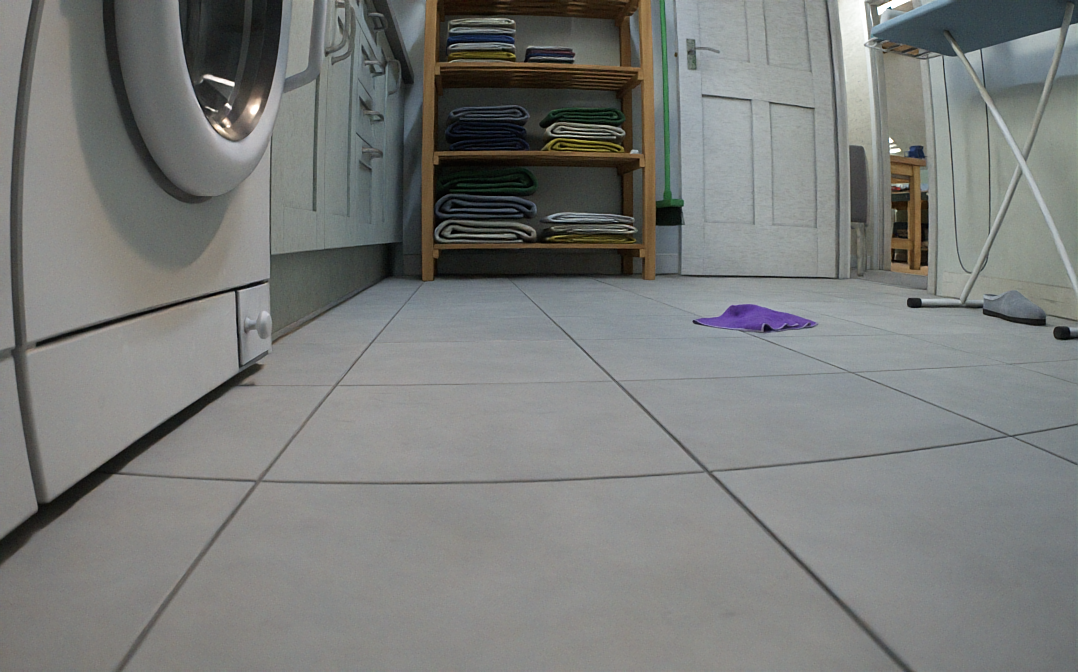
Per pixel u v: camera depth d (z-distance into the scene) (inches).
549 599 12.45
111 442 17.33
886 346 42.10
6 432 11.80
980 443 20.37
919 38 68.28
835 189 120.47
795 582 12.54
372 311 62.45
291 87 30.64
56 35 12.60
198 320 25.20
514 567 13.81
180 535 14.22
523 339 45.34
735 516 16.16
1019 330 50.66
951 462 18.77
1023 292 68.91
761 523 15.79
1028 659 8.21
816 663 9.64
